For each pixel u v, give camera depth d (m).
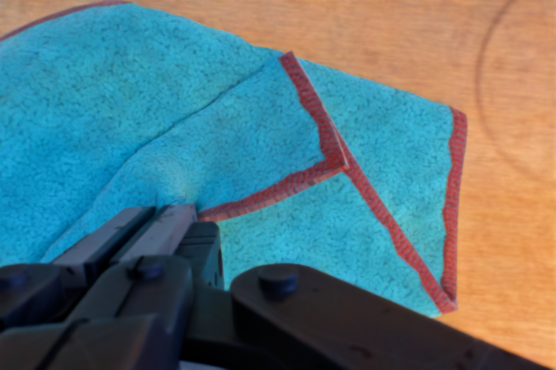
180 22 0.103
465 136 0.106
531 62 0.112
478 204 0.117
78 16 0.107
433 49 0.112
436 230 0.116
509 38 0.111
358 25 0.112
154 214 0.087
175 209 0.090
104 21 0.104
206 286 0.061
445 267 0.117
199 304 0.056
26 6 0.114
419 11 0.111
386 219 0.111
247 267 0.114
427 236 0.116
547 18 0.110
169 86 0.108
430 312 0.110
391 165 0.111
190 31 0.103
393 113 0.106
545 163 0.115
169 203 0.096
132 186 0.102
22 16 0.115
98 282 0.053
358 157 0.111
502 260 0.119
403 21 0.112
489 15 0.111
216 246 0.083
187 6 0.113
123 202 0.103
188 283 0.053
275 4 0.112
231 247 0.114
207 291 0.059
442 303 0.108
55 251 0.104
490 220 0.118
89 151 0.109
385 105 0.106
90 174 0.111
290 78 0.101
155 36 0.103
